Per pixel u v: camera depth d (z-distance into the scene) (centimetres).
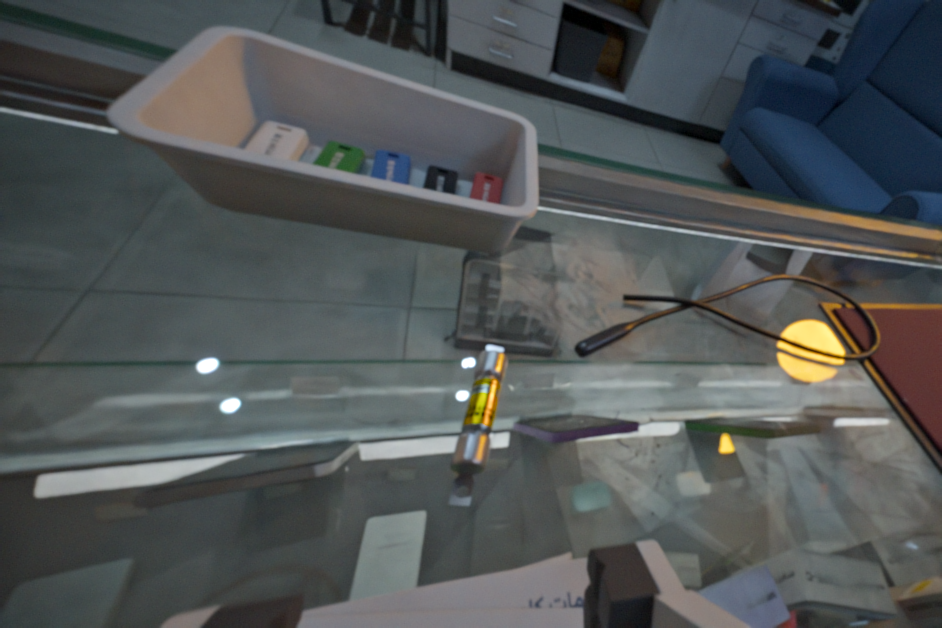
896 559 40.9
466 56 231.6
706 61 254.7
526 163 26.0
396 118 27.5
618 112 271.0
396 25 241.3
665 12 231.2
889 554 41.0
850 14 297.1
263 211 21.6
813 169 212.5
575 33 234.7
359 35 220.6
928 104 227.0
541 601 15.6
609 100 264.1
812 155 220.0
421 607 14.5
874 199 211.8
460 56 231.1
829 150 237.2
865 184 221.7
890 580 39.6
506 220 23.2
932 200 171.1
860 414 54.7
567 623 15.5
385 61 214.5
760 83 238.7
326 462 26.7
